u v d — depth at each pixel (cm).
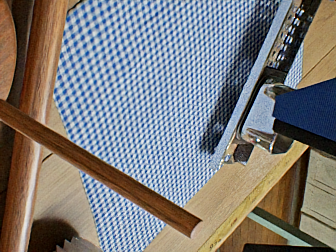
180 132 67.3
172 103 63.4
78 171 55.5
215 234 87.4
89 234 61.3
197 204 78.6
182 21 58.7
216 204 83.4
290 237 230.2
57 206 55.2
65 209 56.3
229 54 68.8
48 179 52.6
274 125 8.8
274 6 72.6
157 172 66.9
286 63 78.3
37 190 52.0
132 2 51.6
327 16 87.1
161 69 59.2
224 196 84.4
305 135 8.2
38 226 54.2
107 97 54.3
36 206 52.8
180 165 70.4
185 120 67.0
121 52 53.0
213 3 61.7
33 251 55.1
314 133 8.1
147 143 62.8
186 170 72.1
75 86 50.3
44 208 53.8
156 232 72.6
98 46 50.3
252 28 70.5
